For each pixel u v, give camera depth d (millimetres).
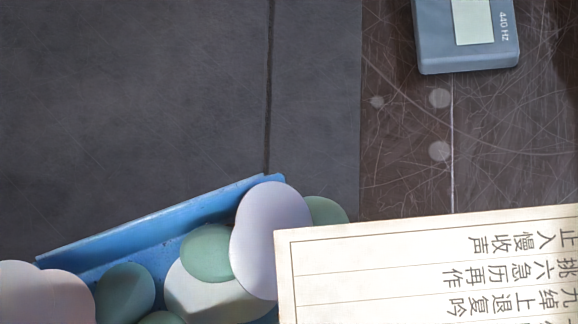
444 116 1000
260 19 1789
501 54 991
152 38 1781
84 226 1707
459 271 965
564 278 963
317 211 1647
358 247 970
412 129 997
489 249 969
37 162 1732
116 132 1743
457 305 957
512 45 992
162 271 1609
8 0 1797
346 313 956
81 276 1607
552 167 989
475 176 987
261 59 1772
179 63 1771
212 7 1794
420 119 999
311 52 1775
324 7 1794
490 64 999
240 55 1774
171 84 1762
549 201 981
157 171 1728
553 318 955
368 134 996
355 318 955
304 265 966
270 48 1782
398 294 960
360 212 979
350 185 1722
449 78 1009
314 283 962
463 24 996
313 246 970
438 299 959
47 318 1492
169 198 1718
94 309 1493
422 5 1001
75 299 1498
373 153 992
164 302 1598
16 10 1793
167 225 1584
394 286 961
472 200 982
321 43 1779
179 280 1601
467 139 995
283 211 1589
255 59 1772
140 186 1722
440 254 968
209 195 1560
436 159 990
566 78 1009
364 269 965
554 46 1016
